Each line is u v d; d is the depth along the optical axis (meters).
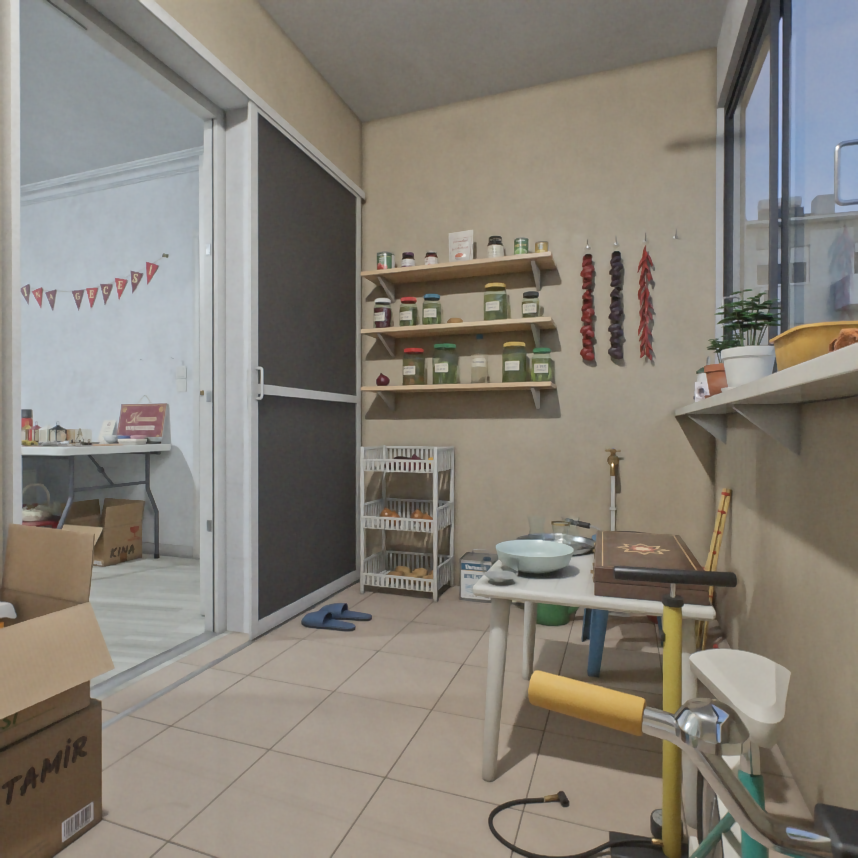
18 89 1.291
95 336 3.772
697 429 2.486
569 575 1.360
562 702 0.420
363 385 3.065
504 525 2.795
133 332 3.653
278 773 1.314
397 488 2.998
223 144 2.216
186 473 3.506
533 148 2.731
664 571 1.044
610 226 2.609
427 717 1.570
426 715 1.581
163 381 3.566
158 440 3.417
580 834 1.118
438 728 1.512
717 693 0.656
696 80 2.478
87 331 3.798
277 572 2.325
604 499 2.627
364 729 1.506
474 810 1.188
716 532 2.067
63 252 3.873
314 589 2.604
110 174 3.633
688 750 0.379
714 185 2.456
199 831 1.125
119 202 3.687
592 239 2.637
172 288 3.535
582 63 2.563
